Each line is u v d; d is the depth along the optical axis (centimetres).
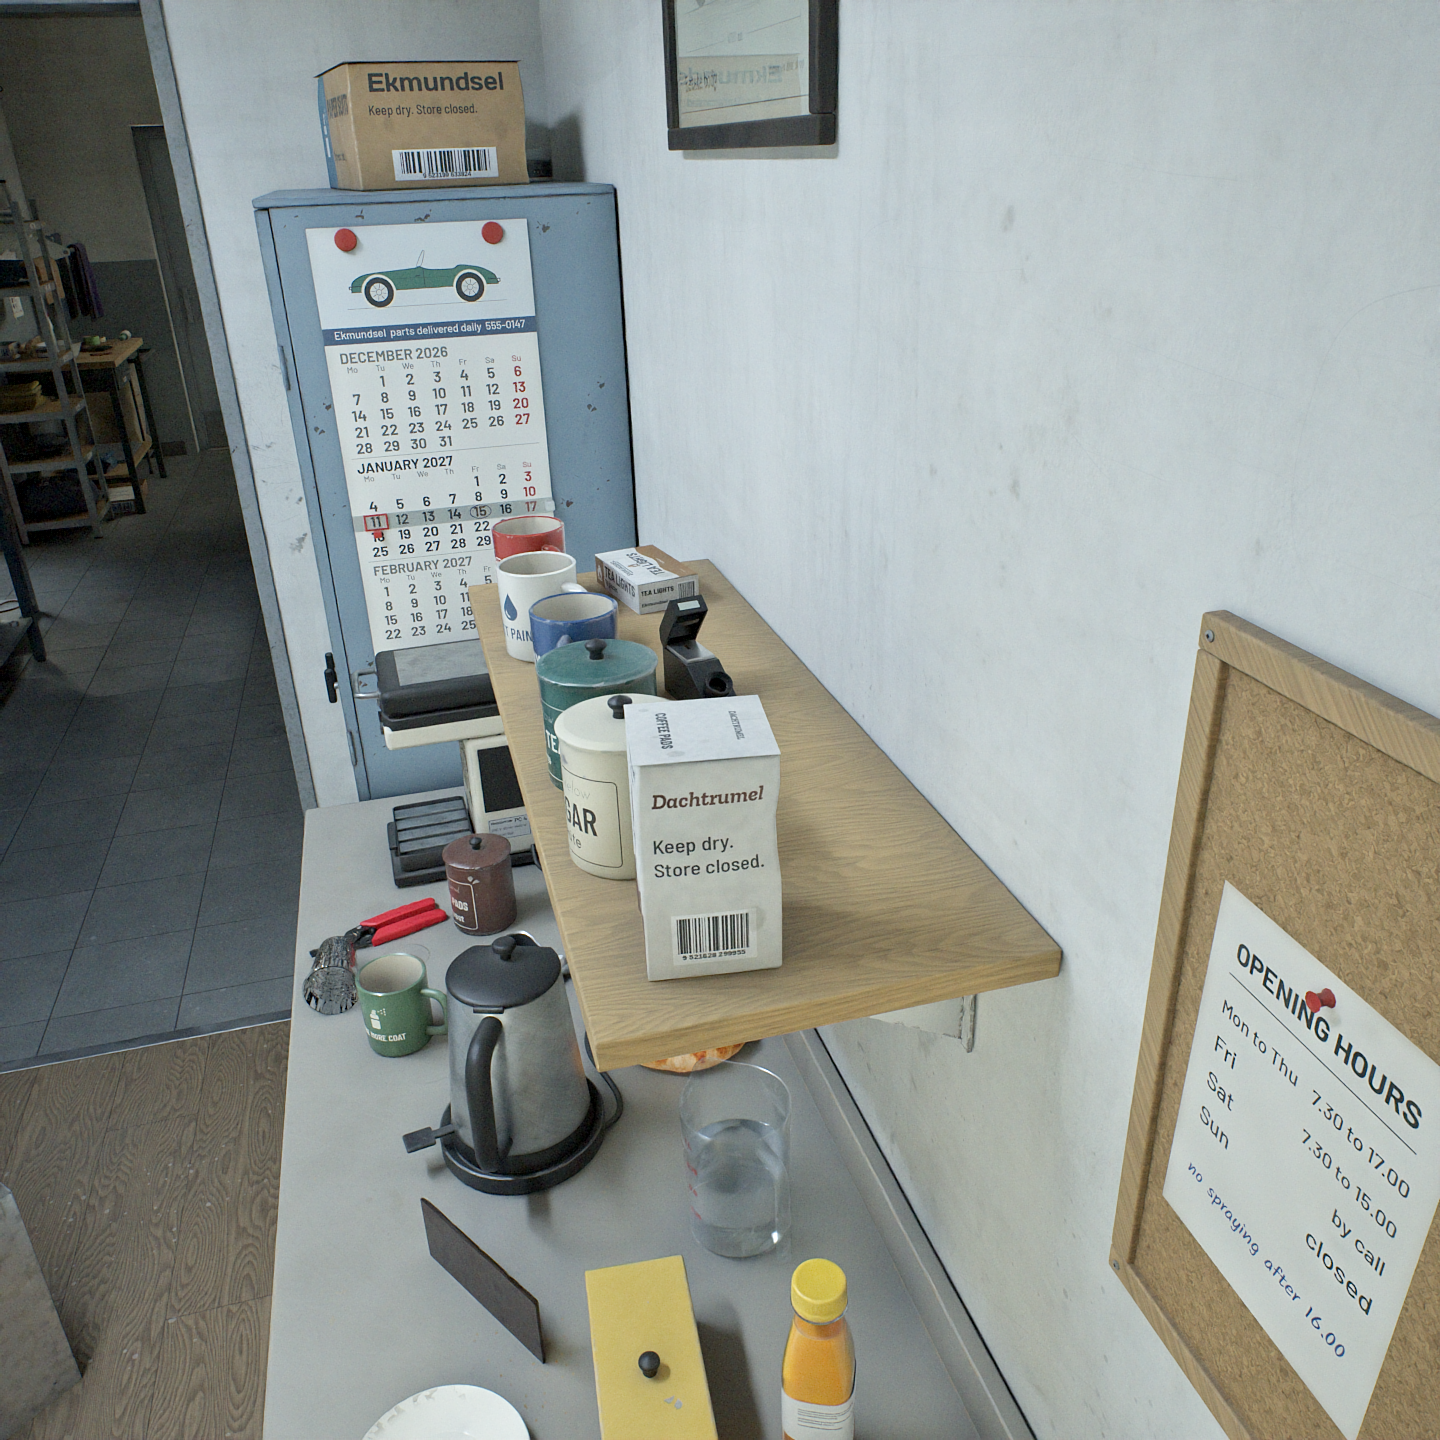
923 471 87.0
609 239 176.5
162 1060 278.0
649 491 182.9
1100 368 63.8
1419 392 44.4
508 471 185.7
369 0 209.6
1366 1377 53.2
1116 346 62.2
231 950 316.0
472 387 179.3
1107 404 63.7
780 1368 103.6
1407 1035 48.1
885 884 83.5
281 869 351.6
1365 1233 52.0
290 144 215.1
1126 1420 77.5
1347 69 45.5
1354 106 45.4
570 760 82.6
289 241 165.7
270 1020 289.4
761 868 72.0
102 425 799.3
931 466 85.6
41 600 580.3
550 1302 110.3
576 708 85.9
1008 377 73.3
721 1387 102.2
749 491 130.8
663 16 130.6
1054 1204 83.2
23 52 748.9
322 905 170.5
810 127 93.9
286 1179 124.7
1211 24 52.2
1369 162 45.1
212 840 368.1
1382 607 47.5
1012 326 72.0
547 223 173.4
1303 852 52.4
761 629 128.5
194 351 850.5
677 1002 72.6
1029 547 73.8
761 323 118.5
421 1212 120.2
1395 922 47.8
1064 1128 80.2
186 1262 226.4
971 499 80.4
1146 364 60.0
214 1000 297.3
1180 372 57.5
